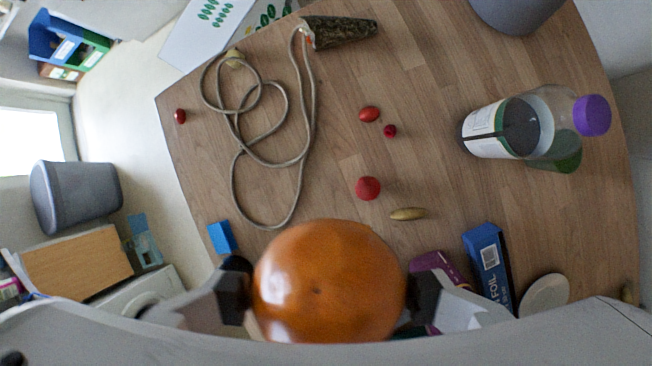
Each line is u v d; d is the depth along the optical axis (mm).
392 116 414
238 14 966
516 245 396
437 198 415
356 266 81
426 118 405
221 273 98
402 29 394
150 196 1573
